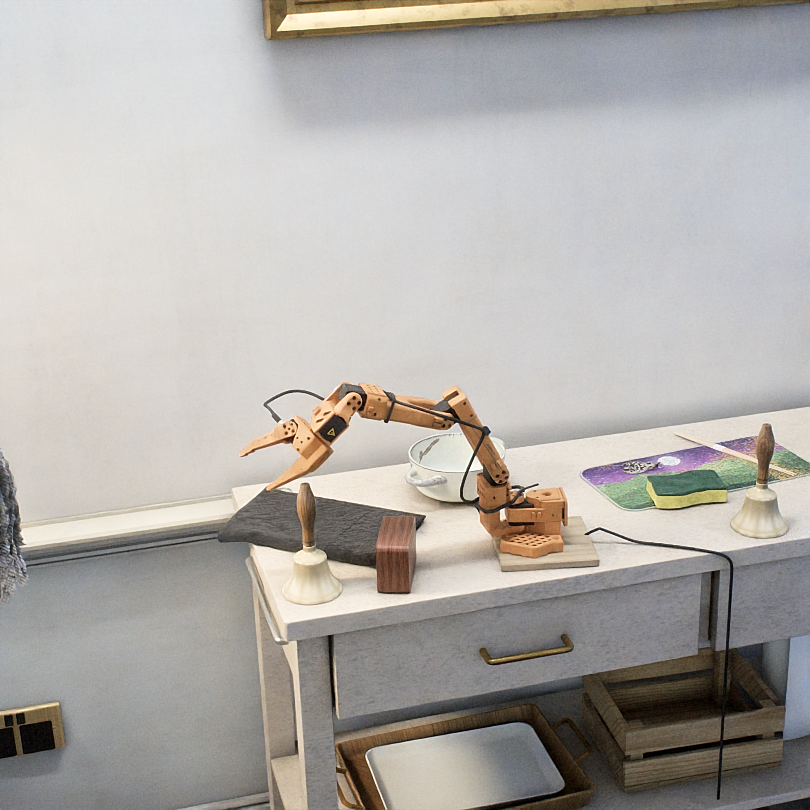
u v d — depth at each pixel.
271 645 2.353
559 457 2.363
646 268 2.396
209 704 2.472
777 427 2.448
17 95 2.039
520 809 2.240
